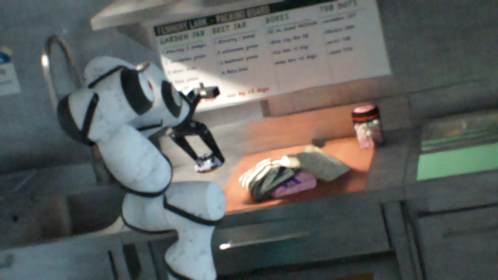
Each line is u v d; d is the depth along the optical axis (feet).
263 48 12.264
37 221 12.296
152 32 12.401
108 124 8.909
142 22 11.444
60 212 12.784
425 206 10.825
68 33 12.602
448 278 10.845
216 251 11.145
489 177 10.407
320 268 12.923
